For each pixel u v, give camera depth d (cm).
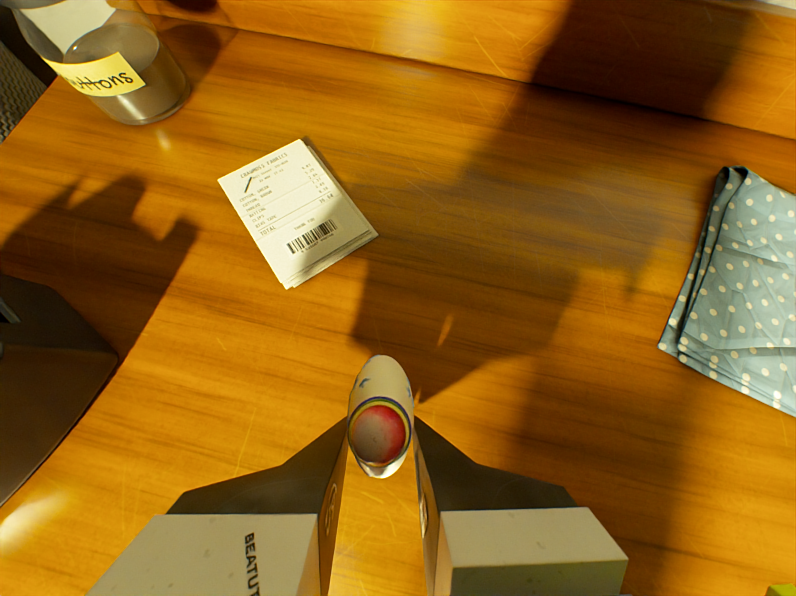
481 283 15.1
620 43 16.3
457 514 5.9
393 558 11.3
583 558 5.1
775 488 12.5
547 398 13.4
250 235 15.5
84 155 16.8
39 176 16.2
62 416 11.4
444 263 15.4
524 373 13.7
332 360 13.6
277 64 19.6
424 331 14.2
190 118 17.9
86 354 11.5
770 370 13.6
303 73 19.4
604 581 5.2
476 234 16.0
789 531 12.0
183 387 13.0
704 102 18.2
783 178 18.1
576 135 18.5
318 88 19.0
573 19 15.8
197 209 15.9
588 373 13.8
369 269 15.1
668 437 13.1
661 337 14.5
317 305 14.4
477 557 5.1
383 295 14.7
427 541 7.4
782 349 14.1
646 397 13.6
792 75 15.8
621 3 14.7
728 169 17.0
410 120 18.4
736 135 19.1
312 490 6.7
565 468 12.5
